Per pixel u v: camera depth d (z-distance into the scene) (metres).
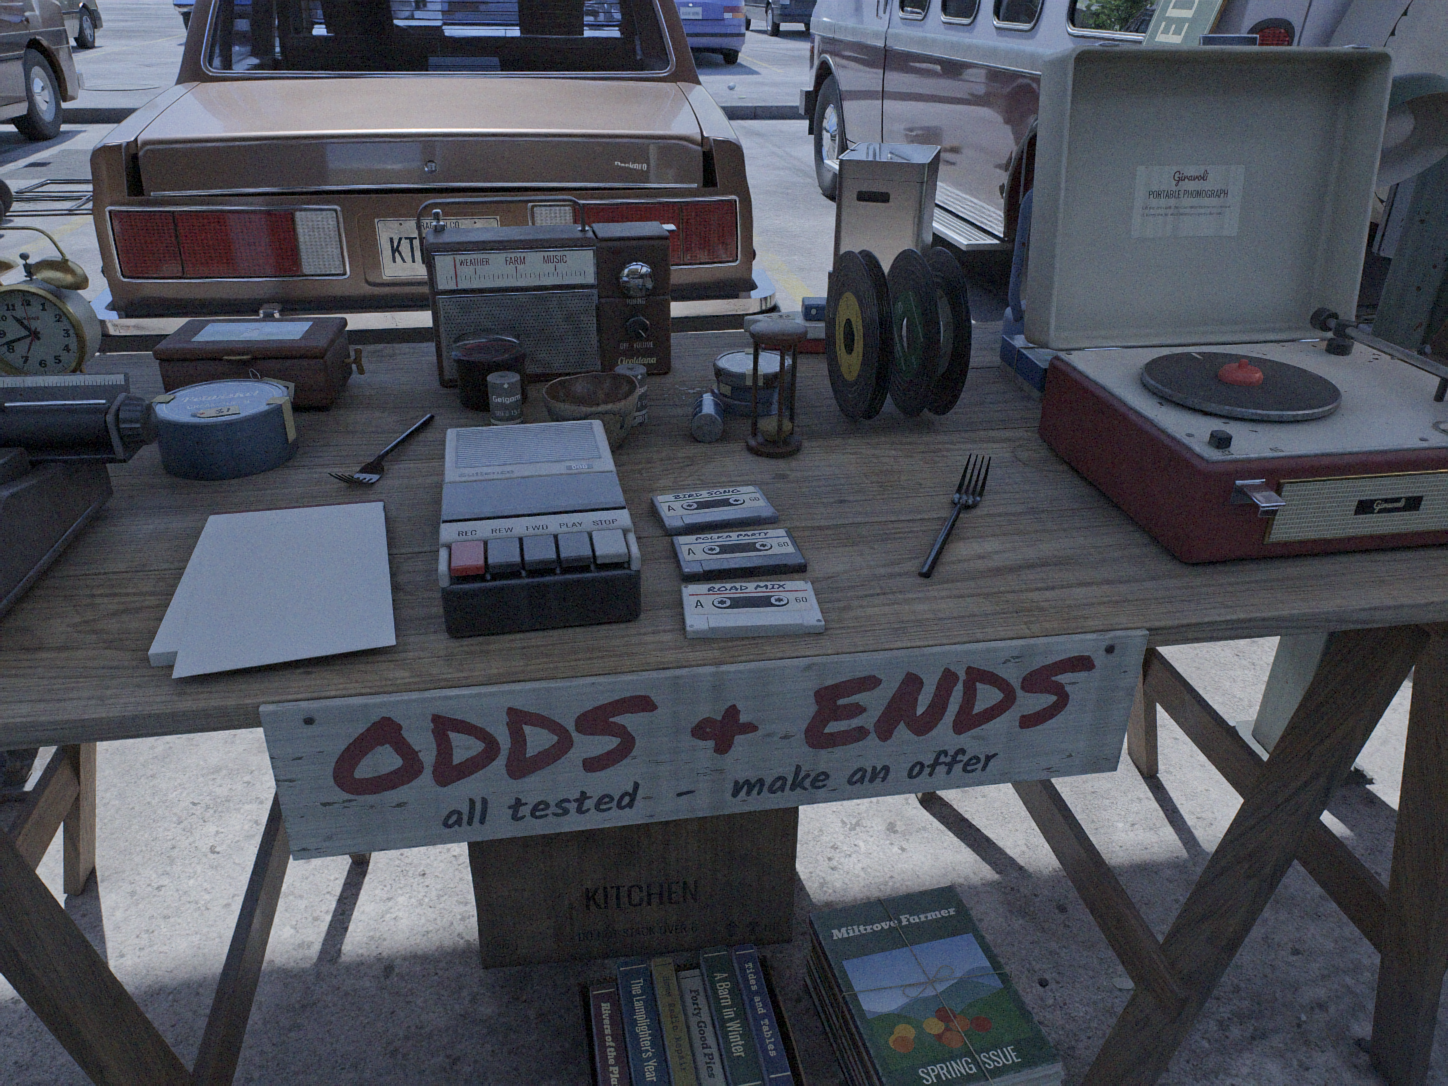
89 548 0.872
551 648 0.751
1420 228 1.454
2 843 0.837
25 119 8.227
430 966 1.434
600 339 1.236
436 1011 1.371
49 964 0.851
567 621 0.767
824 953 1.322
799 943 1.477
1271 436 0.863
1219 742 1.511
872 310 1.036
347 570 0.821
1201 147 1.085
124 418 0.842
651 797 0.773
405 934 1.481
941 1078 1.165
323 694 0.699
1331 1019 1.378
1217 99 1.073
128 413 0.843
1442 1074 1.309
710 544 0.873
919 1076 1.167
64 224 5.639
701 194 2.778
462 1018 1.363
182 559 0.858
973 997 1.259
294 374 1.124
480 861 1.345
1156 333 1.132
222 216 2.587
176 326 2.634
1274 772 1.040
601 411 1.014
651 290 1.223
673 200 2.753
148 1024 0.955
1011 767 0.820
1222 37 1.014
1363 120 1.073
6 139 8.491
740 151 2.770
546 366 1.233
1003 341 1.295
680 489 0.989
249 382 1.065
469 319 1.189
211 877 1.570
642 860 1.379
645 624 0.781
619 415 1.028
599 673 0.727
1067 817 1.338
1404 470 0.852
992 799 1.744
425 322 2.721
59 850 1.614
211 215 2.582
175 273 2.638
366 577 0.812
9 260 1.132
